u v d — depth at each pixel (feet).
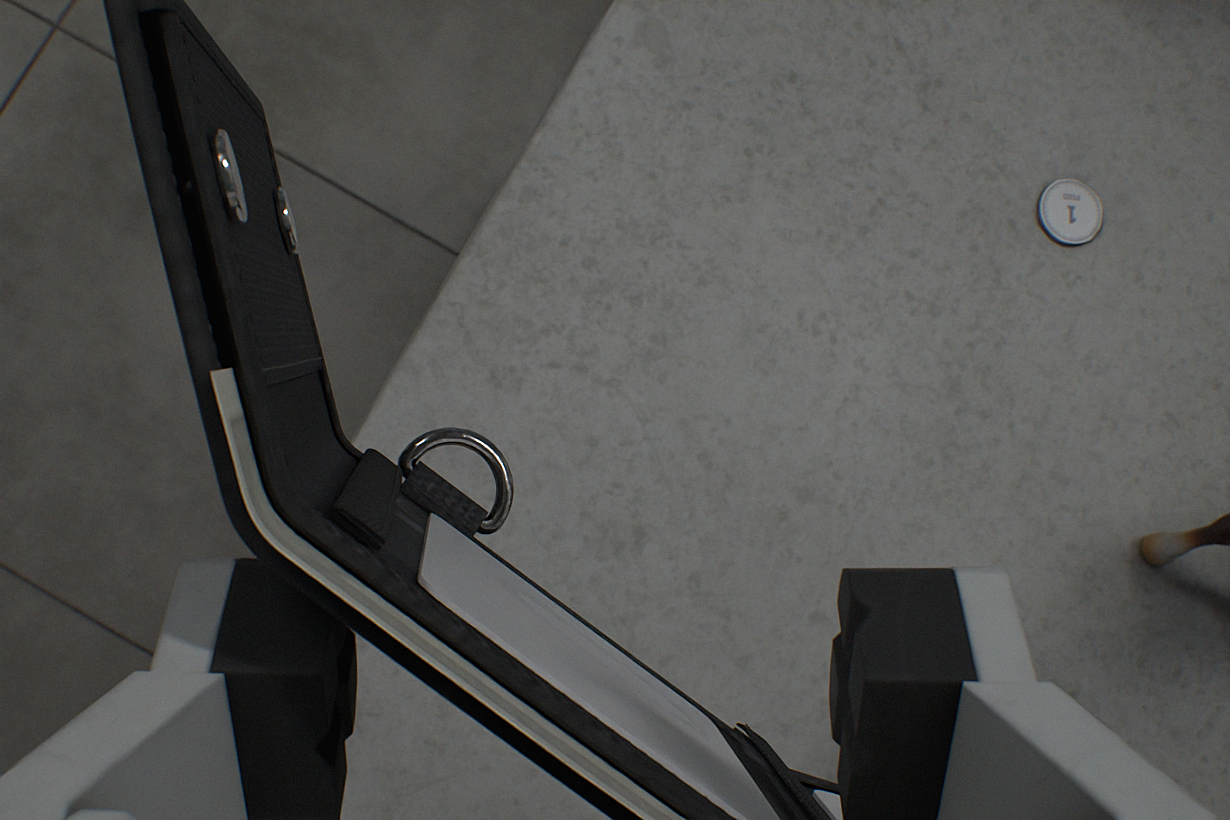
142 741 0.470
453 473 1.849
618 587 1.858
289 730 0.508
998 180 1.988
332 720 0.529
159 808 0.485
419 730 1.807
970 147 1.988
